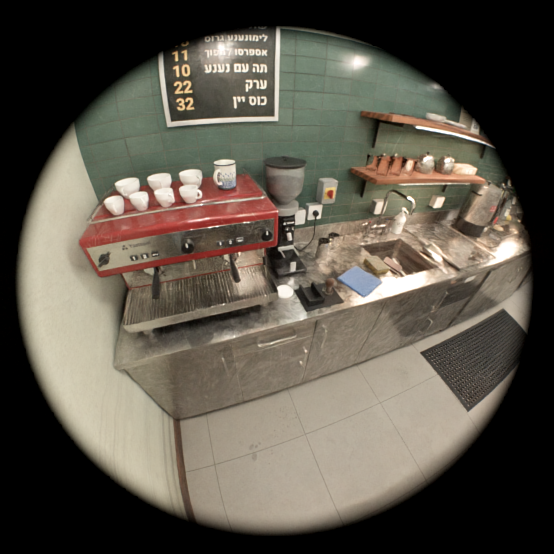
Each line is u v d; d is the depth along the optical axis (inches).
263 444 52.92
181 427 55.08
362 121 42.99
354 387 64.34
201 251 29.86
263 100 35.54
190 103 32.55
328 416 58.23
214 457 50.21
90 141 30.81
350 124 42.77
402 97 41.42
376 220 61.67
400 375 66.85
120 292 40.90
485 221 59.82
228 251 31.32
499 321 81.88
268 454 51.19
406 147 49.91
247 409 59.46
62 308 22.94
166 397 43.89
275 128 39.39
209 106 33.73
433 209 67.24
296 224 52.31
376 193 56.32
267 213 29.50
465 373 65.76
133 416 33.53
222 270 40.92
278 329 38.54
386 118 36.23
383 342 61.86
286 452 51.59
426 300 53.64
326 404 60.70
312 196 51.23
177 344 34.69
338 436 54.32
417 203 63.28
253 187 35.87
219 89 32.50
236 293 39.04
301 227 55.93
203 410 53.58
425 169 47.99
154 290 28.84
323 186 47.47
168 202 29.45
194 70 29.52
